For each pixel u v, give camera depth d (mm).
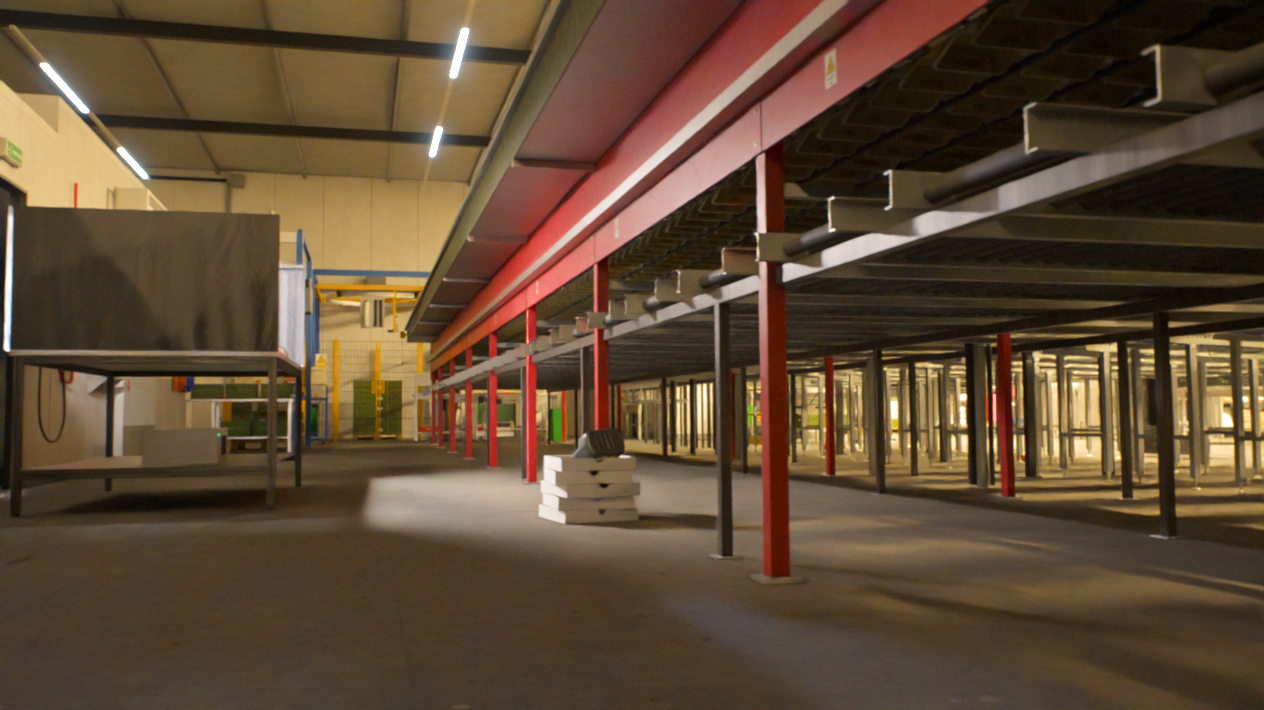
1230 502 5384
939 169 3350
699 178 3587
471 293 10773
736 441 10833
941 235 2203
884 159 3297
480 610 2573
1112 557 3404
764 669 1953
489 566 3326
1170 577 2986
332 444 18710
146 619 2496
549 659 2049
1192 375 6237
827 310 4527
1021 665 1966
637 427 21882
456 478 8079
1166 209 2316
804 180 3449
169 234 5411
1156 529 4193
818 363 8888
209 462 5823
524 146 4918
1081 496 5846
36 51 14636
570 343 6010
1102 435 6988
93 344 5300
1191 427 6231
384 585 2969
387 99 18118
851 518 4739
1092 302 4363
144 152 21567
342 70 16584
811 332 5665
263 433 14656
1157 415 3949
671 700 1747
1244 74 1383
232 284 5469
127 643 2230
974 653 2068
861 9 2381
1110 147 1667
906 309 4475
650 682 1866
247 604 2685
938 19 2097
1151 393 12045
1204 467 7688
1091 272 3491
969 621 2384
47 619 2507
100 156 9400
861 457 11239
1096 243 2763
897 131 2849
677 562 3378
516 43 15451
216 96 17863
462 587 2922
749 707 1701
